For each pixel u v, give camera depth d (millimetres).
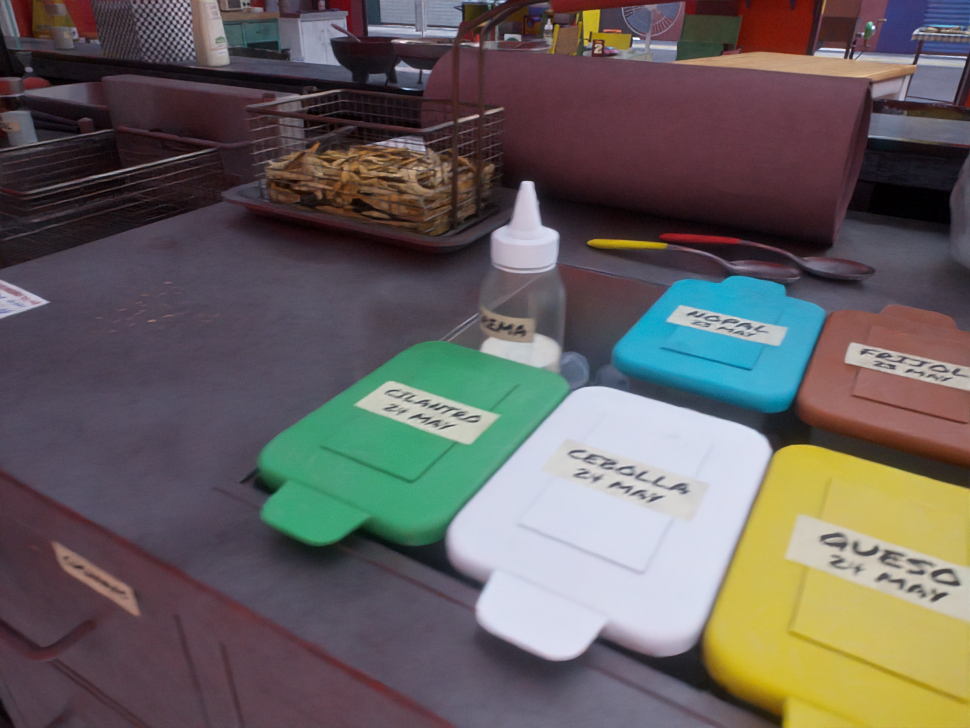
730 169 653
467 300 562
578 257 650
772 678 248
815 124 614
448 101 737
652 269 626
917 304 565
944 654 256
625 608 274
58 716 617
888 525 315
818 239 672
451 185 669
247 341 497
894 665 251
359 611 289
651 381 446
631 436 374
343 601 293
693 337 476
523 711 251
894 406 404
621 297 617
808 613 271
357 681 266
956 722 234
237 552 317
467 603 292
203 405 423
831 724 234
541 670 266
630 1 534
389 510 323
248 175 941
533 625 268
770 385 424
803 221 654
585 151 718
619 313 624
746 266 622
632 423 384
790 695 243
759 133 634
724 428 384
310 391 439
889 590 281
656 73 695
